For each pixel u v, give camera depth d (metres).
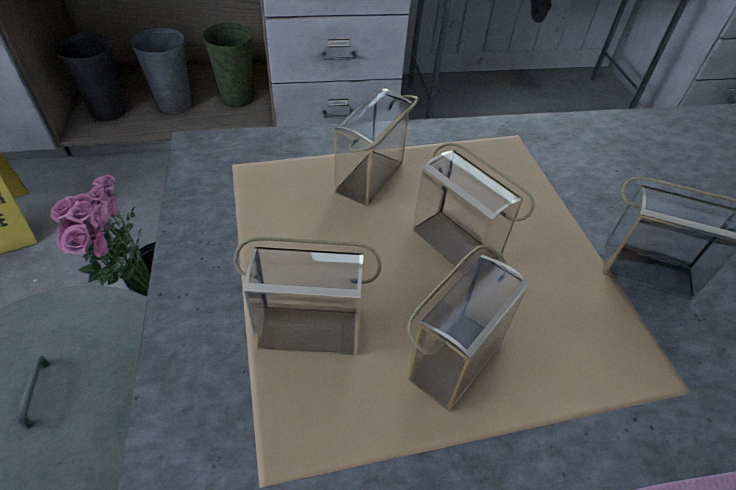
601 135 0.935
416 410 0.573
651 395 0.600
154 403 0.564
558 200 0.814
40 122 1.955
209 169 0.820
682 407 0.592
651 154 0.905
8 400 0.867
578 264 0.727
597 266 0.727
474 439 0.555
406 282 0.691
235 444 0.539
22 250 1.828
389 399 0.580
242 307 0.652
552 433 0.564
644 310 0.681
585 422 0.574
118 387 0.894
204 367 0.595
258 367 0.598
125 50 2.409
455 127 0.928
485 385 0.598
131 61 2.453
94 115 2.148
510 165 0.865
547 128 0.941
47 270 1.776
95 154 2.181
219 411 0.562
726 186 0.858
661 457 0.553
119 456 0.834
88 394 0.881
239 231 0.736
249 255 0.708
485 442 0.554
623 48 2.758
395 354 0.618
